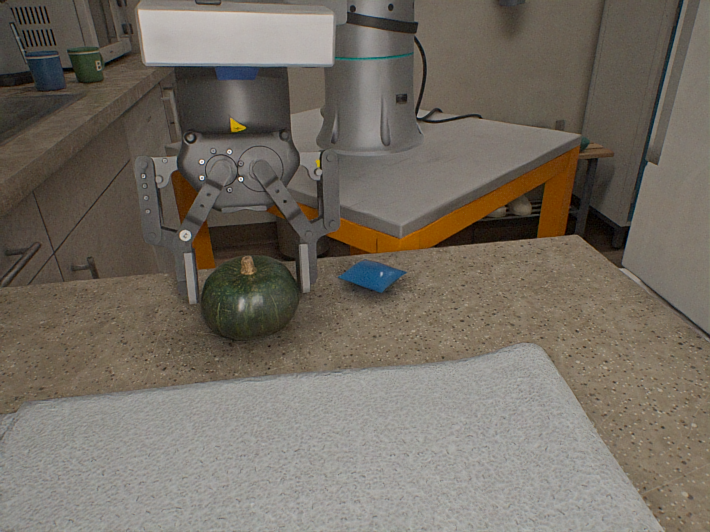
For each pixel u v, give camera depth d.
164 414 0.288
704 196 0.385
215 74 0.320
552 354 0.358
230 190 0.359
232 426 0.279
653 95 2.079
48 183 0.948
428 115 0.877
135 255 1.420
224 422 0.281
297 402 0.293
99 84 1.461
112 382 0.347
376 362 0.357
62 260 0.976
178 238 0.356
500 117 2.503
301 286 0.386
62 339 0.392
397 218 0.515
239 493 0.245
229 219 2.556
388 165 0.664
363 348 0.371
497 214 2.392
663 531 0.221
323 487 0.246
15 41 1.473
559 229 0.817
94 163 1.183
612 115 2.337
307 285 0.387
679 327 0.381
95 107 1.173
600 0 2.313
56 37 1.662
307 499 0.241
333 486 0.247
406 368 0.315
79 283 0.467
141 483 0.251
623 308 0.404
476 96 2.439
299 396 0.297
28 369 0.362
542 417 0.271
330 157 0.370
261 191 0.365
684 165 0.401
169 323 0.406
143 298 0.440
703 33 0.372
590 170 2.316
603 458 0.248
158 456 0.264
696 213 0.394
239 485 0.249
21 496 0.244
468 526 0.226
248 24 0.240
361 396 0.295
